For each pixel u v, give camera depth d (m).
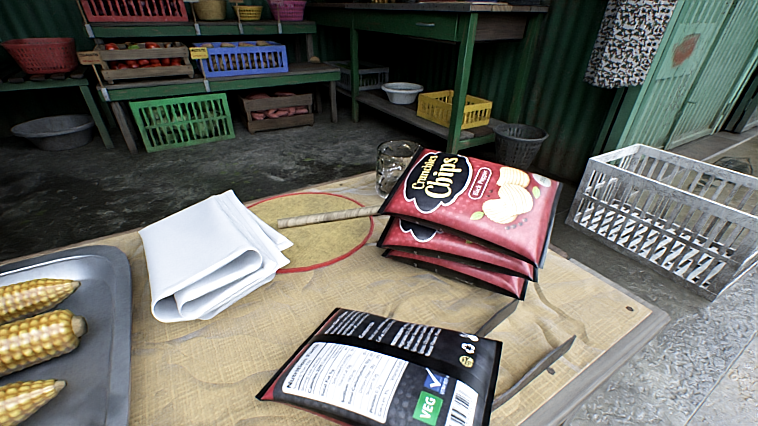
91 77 2.239
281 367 0.281
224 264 0.306
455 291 0.388
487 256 0.337
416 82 2.646
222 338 0.329
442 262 0.384
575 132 1.694
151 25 2.048
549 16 1.653
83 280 0.390
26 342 0.278
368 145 2.198
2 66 1.995
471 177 0.348
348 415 0.231
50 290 0.331
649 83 1.392
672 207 1.600
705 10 1.595
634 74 1.252
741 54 2.099
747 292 1.096
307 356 0.271
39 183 1.666
